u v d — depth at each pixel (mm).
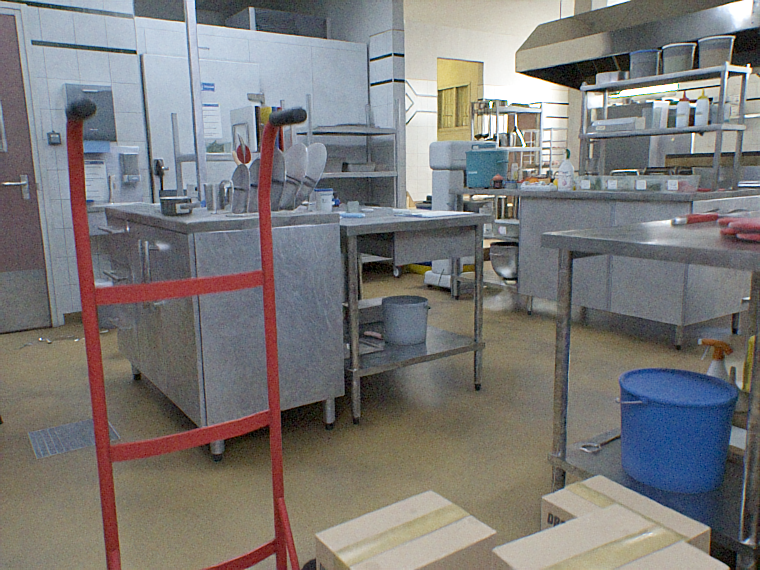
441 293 5489
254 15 5906
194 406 2334
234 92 5641
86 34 4385
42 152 4323
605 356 3606
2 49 4131
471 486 2165
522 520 1954
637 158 7520
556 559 945
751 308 2449
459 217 2819
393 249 2774
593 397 2974
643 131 3936
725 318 4443
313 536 1888
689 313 3623
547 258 4365
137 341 2960
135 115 4628
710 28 5269
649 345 3812
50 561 1801
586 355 3631
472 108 8933
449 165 5325
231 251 2263
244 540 1875
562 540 992
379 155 6517
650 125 7340
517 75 10701
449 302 5117
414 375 3328
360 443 2516
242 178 2468
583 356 3613
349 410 2861
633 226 1933
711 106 3755
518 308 4858
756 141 8962
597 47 6148
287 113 1118
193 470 2318
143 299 1166
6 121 4195
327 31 6343
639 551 961
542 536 1003
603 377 3251
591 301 4106
